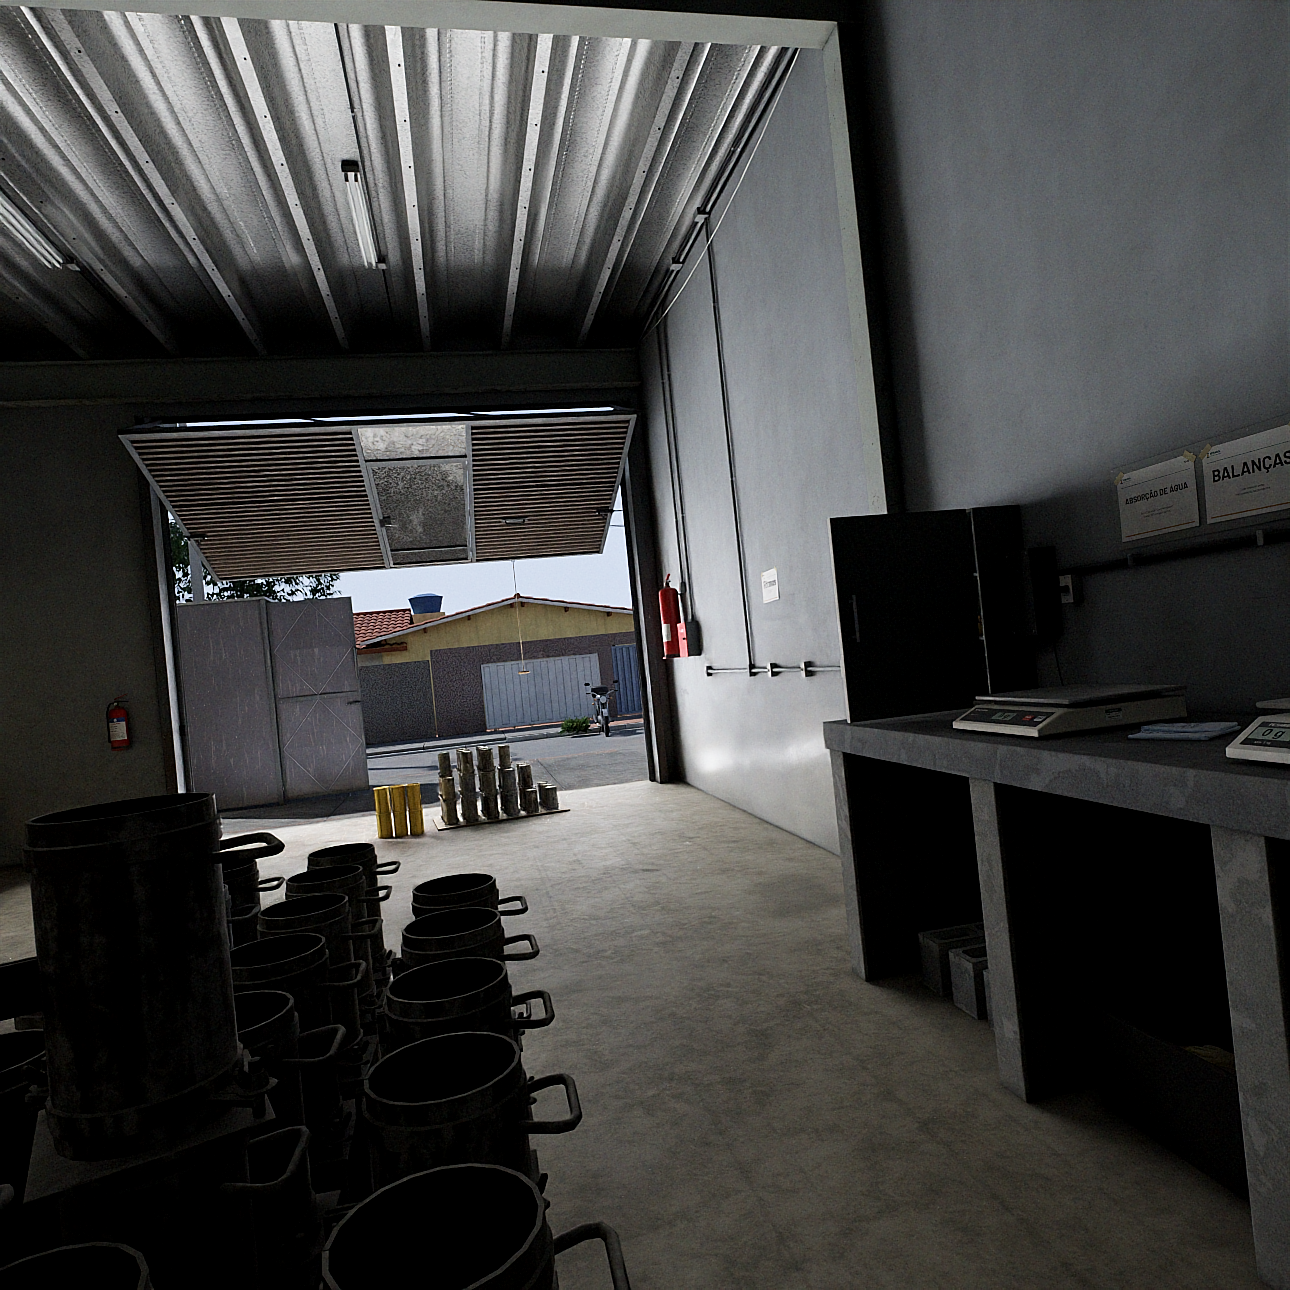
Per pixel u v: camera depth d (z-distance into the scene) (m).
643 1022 3.098
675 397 7.768
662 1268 1.843
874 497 4.079
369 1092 0.573
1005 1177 2.032
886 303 4.057
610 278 7.740
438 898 1.078
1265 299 2.225
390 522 9.093
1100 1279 1.693
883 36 3.864
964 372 3.513
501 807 8.018
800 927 3.962
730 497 6.538
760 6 4.010
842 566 3.101
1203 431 2.442
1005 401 3.278
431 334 8.157
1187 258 2.440
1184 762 1.742
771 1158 2.200
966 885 3.361
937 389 3.713
